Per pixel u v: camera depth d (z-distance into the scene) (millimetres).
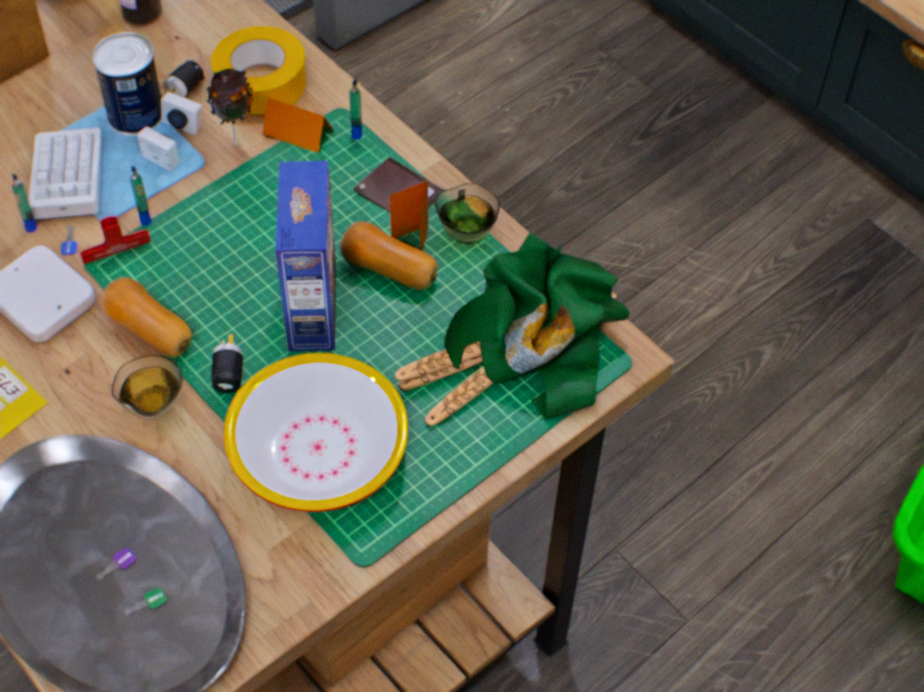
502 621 2363
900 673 2543
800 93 3228
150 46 2008
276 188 2016
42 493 1729
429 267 1887
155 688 1591
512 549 2674
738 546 2685
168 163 2016
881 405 2872
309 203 1735
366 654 2302
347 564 1689
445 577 2333
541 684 2522
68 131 2048
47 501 1723
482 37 3457
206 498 1735
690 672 2540
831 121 3273
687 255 3084
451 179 2035
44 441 1753
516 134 3275
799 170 3232
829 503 2741
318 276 1736
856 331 2976
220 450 1774
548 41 3453
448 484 1749
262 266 1936
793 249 3098
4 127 2081
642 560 2665
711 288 3033
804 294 3029
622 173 3213
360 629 2215
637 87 3370
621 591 2628
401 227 1955
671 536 2695
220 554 1684
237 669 1610
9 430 1783
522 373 1845
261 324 1881
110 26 2207
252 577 1676
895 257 3092
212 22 2214
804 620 2600
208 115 2099
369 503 1732
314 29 3463
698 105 3341
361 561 1688
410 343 1868
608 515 2718
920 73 2920
